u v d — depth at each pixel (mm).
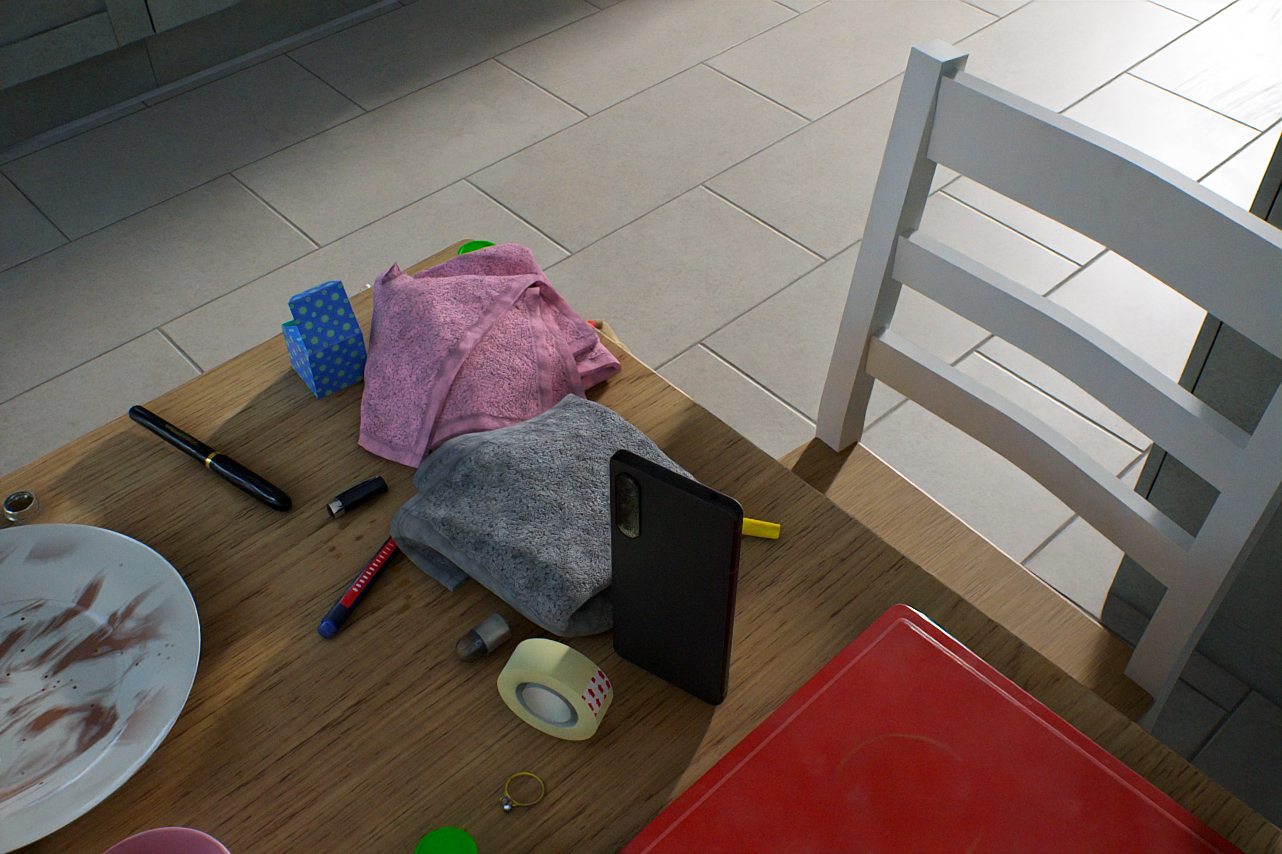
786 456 1193
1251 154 2361
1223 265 847
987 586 1087
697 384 1921
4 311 2034
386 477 775
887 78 2547
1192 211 850
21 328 2005
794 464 1186
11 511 755
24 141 2358
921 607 708
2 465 1799
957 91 950
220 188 2273
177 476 775
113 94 2432
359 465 782
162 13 2345
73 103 2387
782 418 1871
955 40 2655
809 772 616
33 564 708
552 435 747
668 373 1938
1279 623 1466
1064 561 1685
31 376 1928
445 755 642
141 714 640
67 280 2089
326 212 2223
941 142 985
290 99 2483
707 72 2560
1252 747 1491
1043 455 1027
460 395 778
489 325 809
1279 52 2625
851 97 2496
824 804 605
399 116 2441
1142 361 937
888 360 1109
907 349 1094
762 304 2053
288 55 2601
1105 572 1672
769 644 690
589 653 686
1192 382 1395
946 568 1100
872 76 2552
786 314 2036
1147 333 2007
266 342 861
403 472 778
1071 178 917
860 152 2361
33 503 747
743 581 720
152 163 2327
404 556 732
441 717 658
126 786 630
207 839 526
